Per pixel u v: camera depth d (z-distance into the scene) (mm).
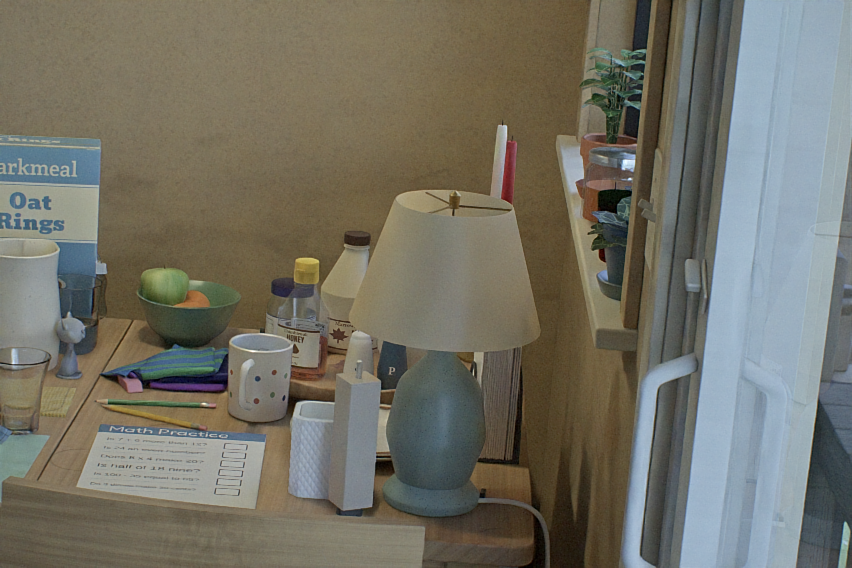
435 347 2298
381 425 2688
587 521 2606
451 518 2411
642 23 3108
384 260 2342
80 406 2708
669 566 1907
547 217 3519
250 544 1926
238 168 3513
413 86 3468
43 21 3457
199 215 3536
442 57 3454
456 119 3480
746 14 1709
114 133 3503
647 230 2086
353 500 2372
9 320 2781
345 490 2363
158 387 2792
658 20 2076
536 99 3467
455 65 3457
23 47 3469
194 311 2943
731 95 1739
